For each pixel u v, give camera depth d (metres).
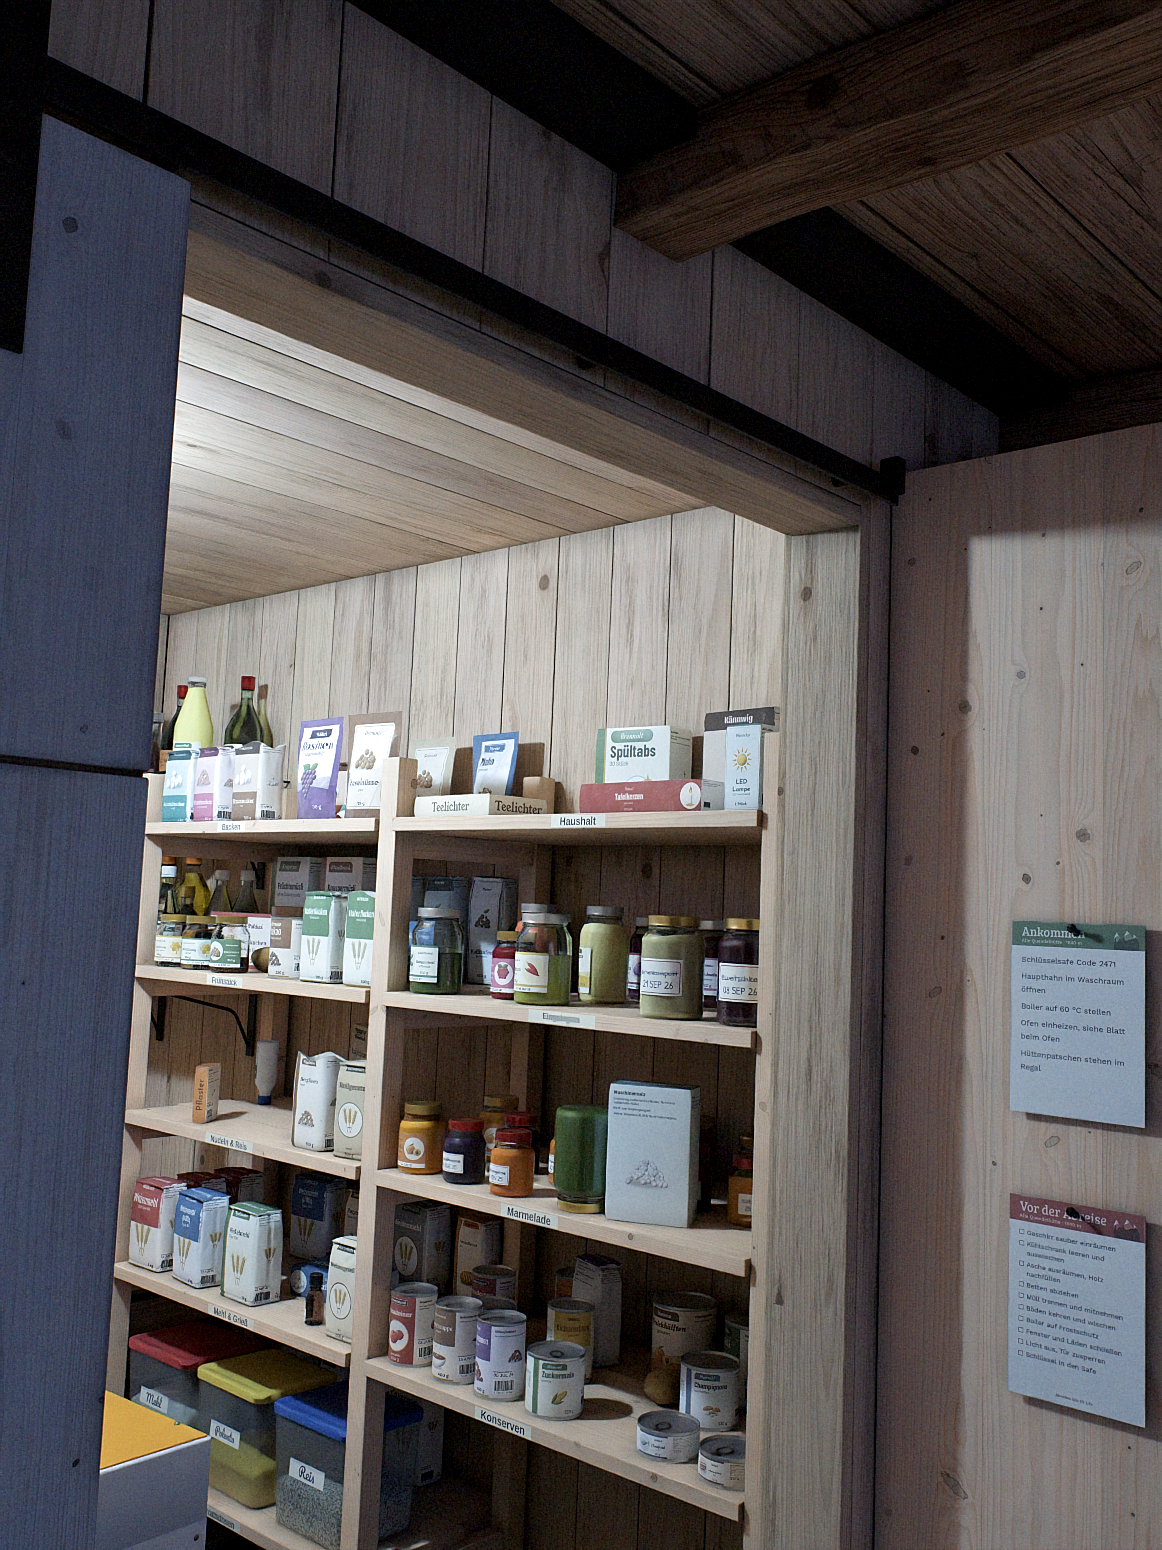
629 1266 2.359
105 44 0.971
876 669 1.714
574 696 2.578
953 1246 1.600
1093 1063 1.505
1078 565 1.583
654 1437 1.839
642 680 2.471
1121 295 1.662
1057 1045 1.534
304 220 1.049
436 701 2.832
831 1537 1.589
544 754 2.614
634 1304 2.344
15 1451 0.839
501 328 1.250
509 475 2.281
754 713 2.209
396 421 2.046
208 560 2.948
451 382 1.292
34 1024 0.858
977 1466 1.555
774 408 1.569
